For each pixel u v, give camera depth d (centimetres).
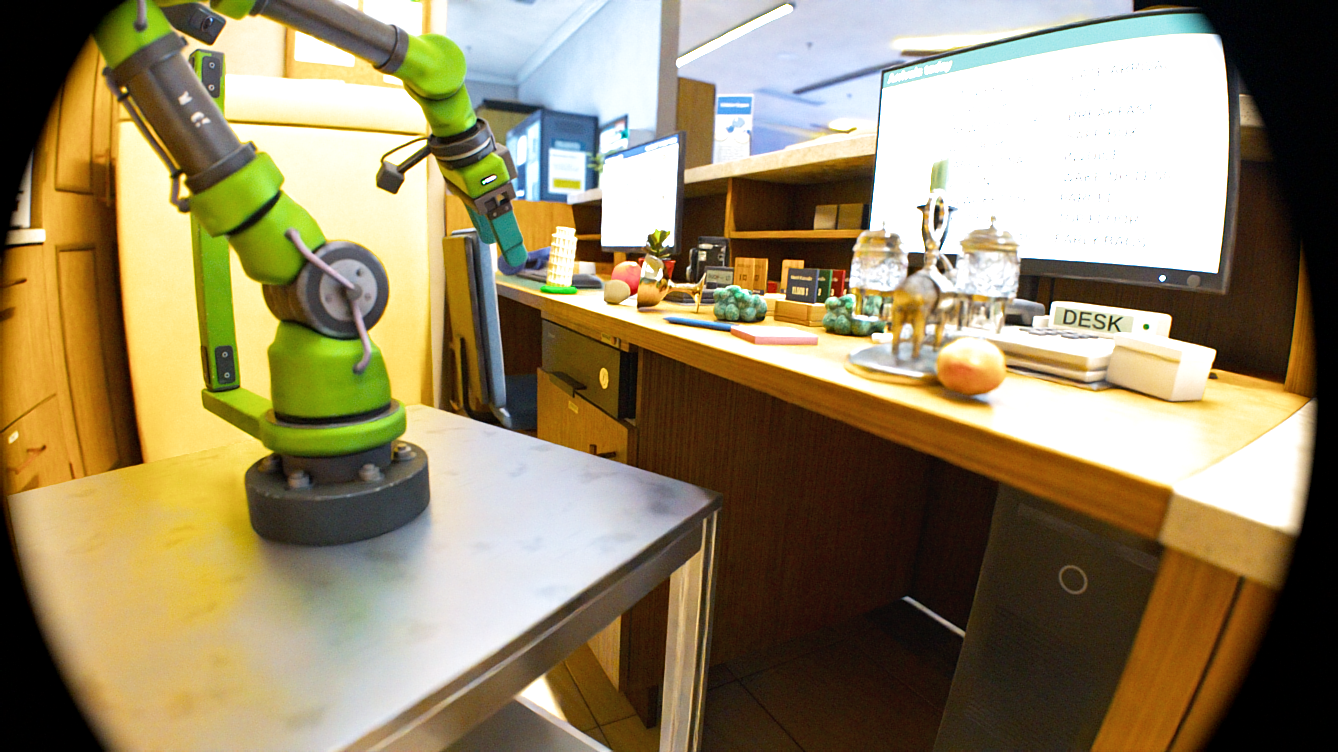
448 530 52.0
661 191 162.4
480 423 84.2
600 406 96.1
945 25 445.8
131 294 133.2
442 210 235.2
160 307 137.5
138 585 38.7
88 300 139.2
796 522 107.6
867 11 437.2
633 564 49.5
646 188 170.5
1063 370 50.0
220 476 59.7
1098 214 64.5
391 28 49.5
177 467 61.0
